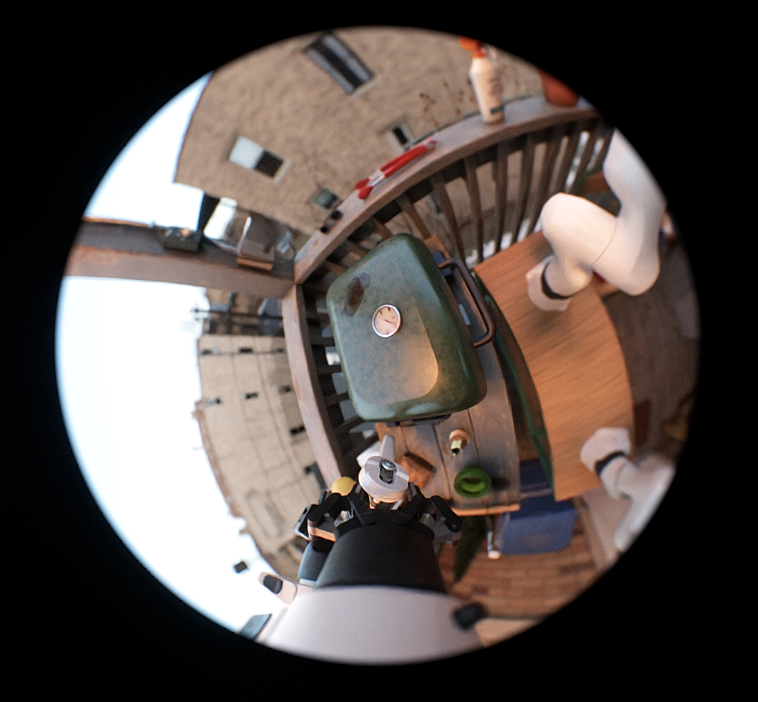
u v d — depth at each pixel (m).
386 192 0.317
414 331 0.251
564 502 0.295
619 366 0.196
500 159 0.216
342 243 0.494
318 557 0.101
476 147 0.183
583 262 0.136
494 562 0.342
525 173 0.243
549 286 0.283
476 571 0.334
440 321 0.234
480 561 0.398
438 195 0.367
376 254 0.294
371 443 0.627
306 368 0.502
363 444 0.593
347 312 0.338
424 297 0.245
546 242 0.342
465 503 0.389
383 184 0.319
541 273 0.308
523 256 0.406
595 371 0.262
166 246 0.175
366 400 0.310
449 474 0.440
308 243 0.521
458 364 0.219
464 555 0.407
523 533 0.327
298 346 0.533
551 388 0.365
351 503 0.117
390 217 0.467
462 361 0.222
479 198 0.376
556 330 0.358
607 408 0.214
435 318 0.237
